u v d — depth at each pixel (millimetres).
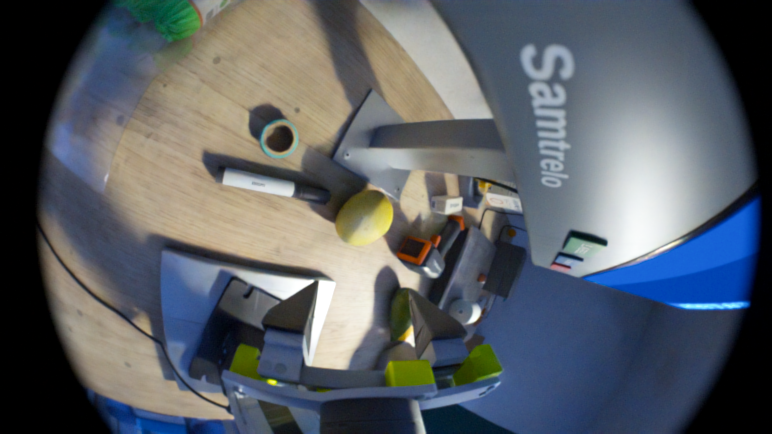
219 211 161
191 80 102
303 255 246
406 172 343
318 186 243
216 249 163
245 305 173
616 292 1072
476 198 505
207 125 132
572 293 1371
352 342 344
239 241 182
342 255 291
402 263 366
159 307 106
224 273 160
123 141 61
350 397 65
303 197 216
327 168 246
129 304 72
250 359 77
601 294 1174
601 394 717
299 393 67
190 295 130
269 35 142
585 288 1302
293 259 236
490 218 741
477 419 1324
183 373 105
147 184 94
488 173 202
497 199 549
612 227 59
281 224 217
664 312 522
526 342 1466
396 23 230
